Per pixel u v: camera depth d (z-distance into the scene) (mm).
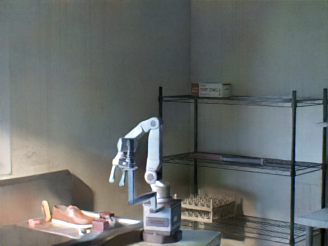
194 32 5498
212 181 5484
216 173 5456
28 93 4335
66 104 4576
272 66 5101
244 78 5250
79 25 4627
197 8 5466
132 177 3718
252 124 5233
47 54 4434
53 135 4506
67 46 4557
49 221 4292
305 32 4926
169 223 4071
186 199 5590
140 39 5083
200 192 5447
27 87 4327
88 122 4734
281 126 5087
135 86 5069
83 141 4708
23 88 4304
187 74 5517
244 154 5292
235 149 5337
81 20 4638
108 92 4863
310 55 4914
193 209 5306
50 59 4454
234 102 5316
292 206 4560
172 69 5375
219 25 5354
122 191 5023
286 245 5124
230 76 5323
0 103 4174
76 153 4666
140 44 5086
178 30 5405
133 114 5068
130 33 5000
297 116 5005
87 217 4161
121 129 4981
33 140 4384
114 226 4163
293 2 4967
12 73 4235
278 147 5113
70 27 4568
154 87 5227
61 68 4528
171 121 5398
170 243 4097
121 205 5022
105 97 4844
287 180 5086
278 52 5064
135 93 5073
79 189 4703
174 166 5454
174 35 5372
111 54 4866
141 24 5083
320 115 4897
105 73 4832
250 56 5207
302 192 5019
